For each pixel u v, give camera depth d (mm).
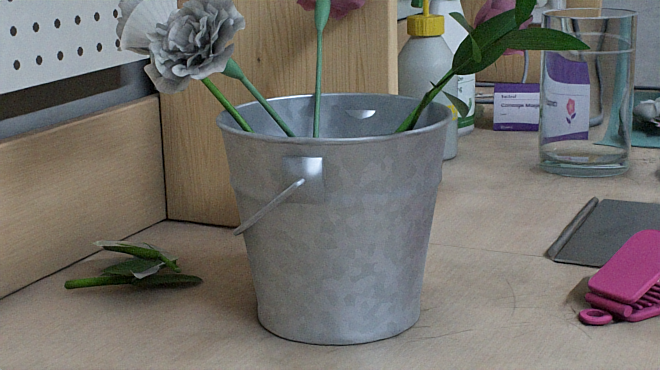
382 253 714
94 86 955
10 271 839
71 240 904
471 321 769
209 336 754
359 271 713
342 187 687
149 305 815
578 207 1039
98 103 963
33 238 860
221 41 592
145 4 747
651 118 1340
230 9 601
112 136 943
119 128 951
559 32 602
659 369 684
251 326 770
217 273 881
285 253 717
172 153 1008
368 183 689
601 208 1020
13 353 734
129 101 982
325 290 718
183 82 596
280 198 681
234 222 997
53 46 846
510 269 873
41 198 865
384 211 702
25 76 820
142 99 990
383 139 677
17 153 835
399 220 711
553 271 866
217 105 974
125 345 743
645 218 986
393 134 680
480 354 713
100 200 935
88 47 886
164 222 1026
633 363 694
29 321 790
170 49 603
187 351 730
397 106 812
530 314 779
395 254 720
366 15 890
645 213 1001
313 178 679
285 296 732
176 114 995
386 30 885
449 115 731
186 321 782
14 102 864
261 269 741
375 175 688
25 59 819
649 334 739
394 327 743
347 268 711
